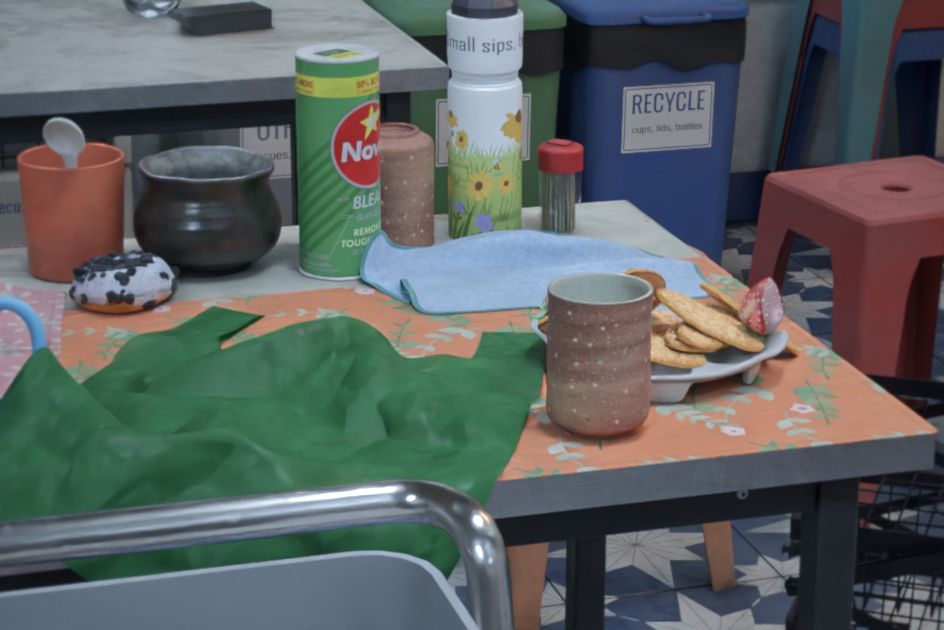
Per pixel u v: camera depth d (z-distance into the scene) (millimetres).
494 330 1754
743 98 4647
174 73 2593
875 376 2741
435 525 1156
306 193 1861
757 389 1634
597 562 2137
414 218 1938
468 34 1909
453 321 1774
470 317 1783
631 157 4161
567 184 1982
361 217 1862
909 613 3003
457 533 1136
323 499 1150
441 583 962
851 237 3134
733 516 1583
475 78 1923
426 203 1944
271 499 1146
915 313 3532
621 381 1517
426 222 1949
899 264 3130
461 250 1909
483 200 1953
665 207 4214
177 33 2801
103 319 1776
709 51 4126
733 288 1853
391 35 2793
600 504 1505
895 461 1559
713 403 1607
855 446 1546
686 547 3197
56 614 957
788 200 3269
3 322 1764
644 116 4139
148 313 1790
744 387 1638
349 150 1840
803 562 1629
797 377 1658
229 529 1137
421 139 1933
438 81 2635
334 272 1870
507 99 1930
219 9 2815
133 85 2538
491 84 1924
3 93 2501
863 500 3188
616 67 4087
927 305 3500
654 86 4125
